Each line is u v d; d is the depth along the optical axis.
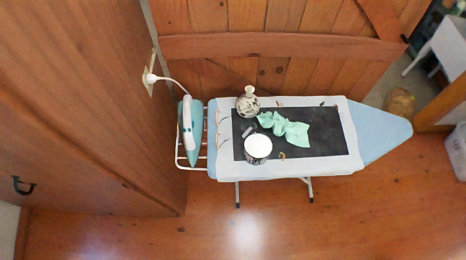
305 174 0.890
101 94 0.520
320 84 1.194
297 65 1.061
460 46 1.398
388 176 1.740
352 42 0.901
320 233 1.562
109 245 1.519
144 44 0.832
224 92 1.241
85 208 1.264
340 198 1.675
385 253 1.463
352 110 1.008
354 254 1.479
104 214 1.512
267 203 1.673
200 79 1.136
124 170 0.646
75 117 0.416
